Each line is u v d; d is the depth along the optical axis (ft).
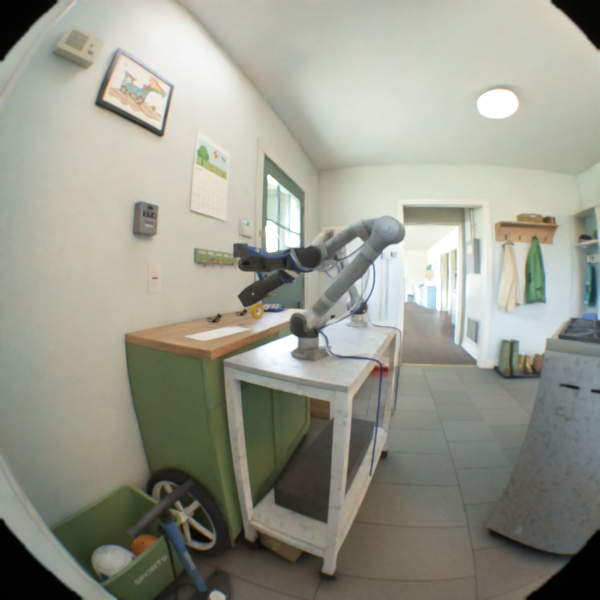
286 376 1.967
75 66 1.425
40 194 1.561
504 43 2.678
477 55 3.348
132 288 2.781
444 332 16.121
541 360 7.408
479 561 1.625
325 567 1.874
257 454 3.101
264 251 2.676
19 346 1.416
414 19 2.886
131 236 2.728
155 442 2.564
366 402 7.001
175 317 3.505
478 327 10.170
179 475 2.353
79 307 2.093
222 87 4.069
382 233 1.906
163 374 2.401
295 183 8.091
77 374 2.009
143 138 2.676
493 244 8.663
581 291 7.165
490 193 8.559
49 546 0.398
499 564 1.409
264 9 2.916
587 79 2.074
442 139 7.313
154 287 3.109
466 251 11.449
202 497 2.195
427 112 5.967
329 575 1.871
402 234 1.944
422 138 7.472
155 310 3.144
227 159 4.512
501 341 8.666
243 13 2.962
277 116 6.581
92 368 2.197
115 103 2.095
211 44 3.472
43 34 0.346
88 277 2.197
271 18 3.158
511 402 5.775
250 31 3.458
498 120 5.472
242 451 2.321
